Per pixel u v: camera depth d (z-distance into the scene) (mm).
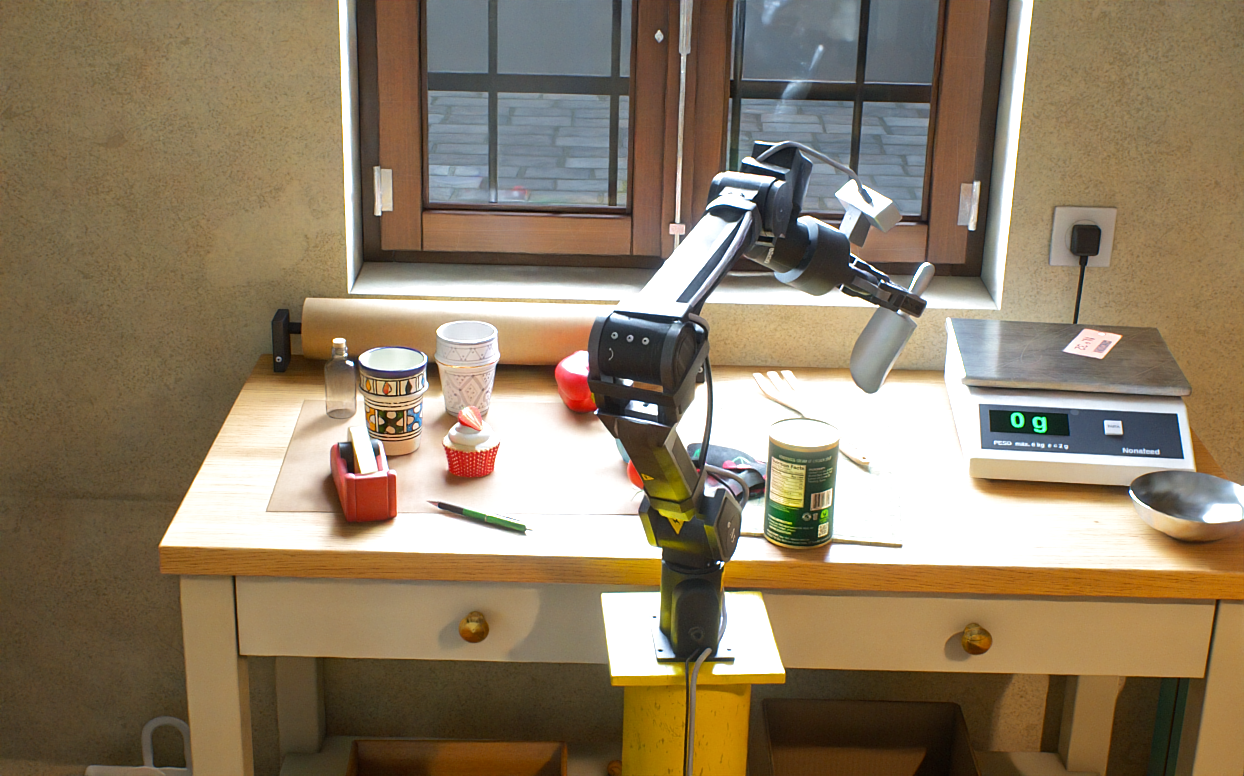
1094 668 2089
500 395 2444
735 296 2570
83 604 2721
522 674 2761
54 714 2790
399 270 2641
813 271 1924
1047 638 2075
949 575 2019
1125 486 2221
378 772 2581
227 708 2107
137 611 2726
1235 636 2068
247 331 2564
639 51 2510
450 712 2785
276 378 2481
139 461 2637
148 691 2775
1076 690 2670
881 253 2613
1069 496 2190
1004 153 2541
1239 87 2435
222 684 2096
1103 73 2426
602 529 2077
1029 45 2412
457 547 2026
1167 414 2233
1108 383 2253
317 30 2409
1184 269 2525
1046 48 2413
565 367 2373
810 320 2552
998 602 2059
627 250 2613
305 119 2453
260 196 2493
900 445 2321
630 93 2549
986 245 2649
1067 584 2022
